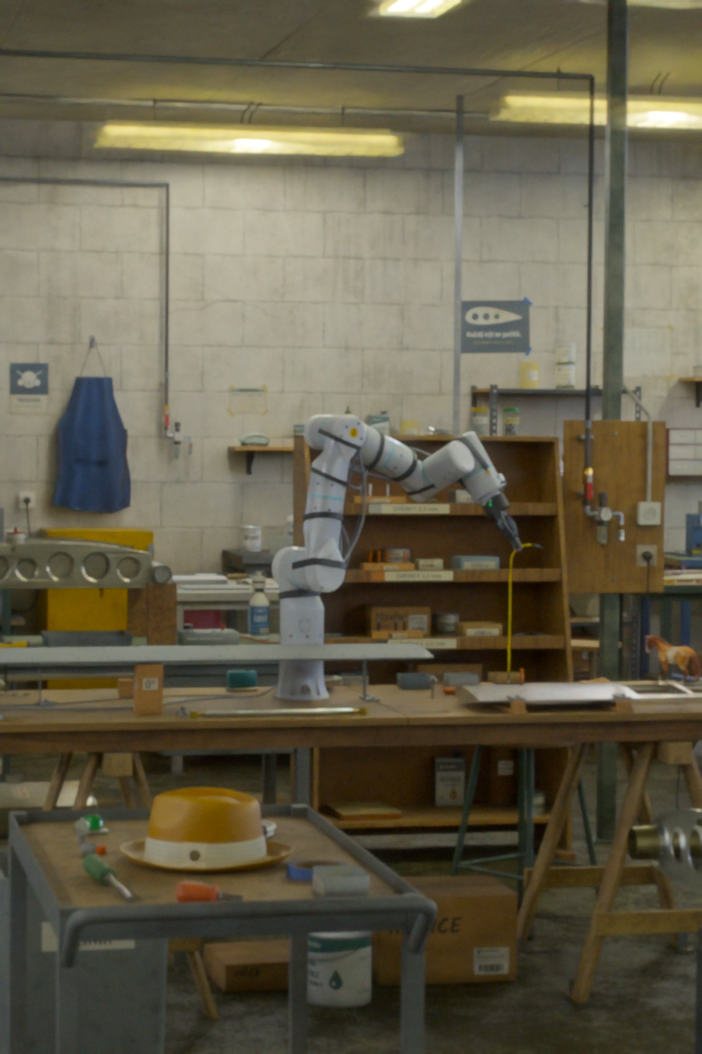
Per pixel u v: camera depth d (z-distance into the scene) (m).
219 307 13.385
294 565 6.856
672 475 13.822
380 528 9.080
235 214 13.382
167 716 6.456
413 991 3.669
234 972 6.760
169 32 10.036
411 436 8.893
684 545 14.025
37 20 9.852
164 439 13.350
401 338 13.613
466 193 13.658
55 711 6.544
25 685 13.243
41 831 4.333
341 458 6.851
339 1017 6.493
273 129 12.265
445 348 13.670
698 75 11.183
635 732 6.675
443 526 9.132
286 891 3.799
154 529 13.359
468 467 7.079
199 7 9.442
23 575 8.281
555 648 8.996
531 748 7.556
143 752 11.660
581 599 13.905
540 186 13.749
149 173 13.271
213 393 13.398
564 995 6.767
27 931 5.760
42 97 12.150
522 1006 6.635
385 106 12.415
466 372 13.702
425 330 13.641
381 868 3.932
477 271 13.691
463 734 6.570
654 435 9.220
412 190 13.591
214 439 13.410
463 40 10.235
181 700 6.776
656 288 13.923
